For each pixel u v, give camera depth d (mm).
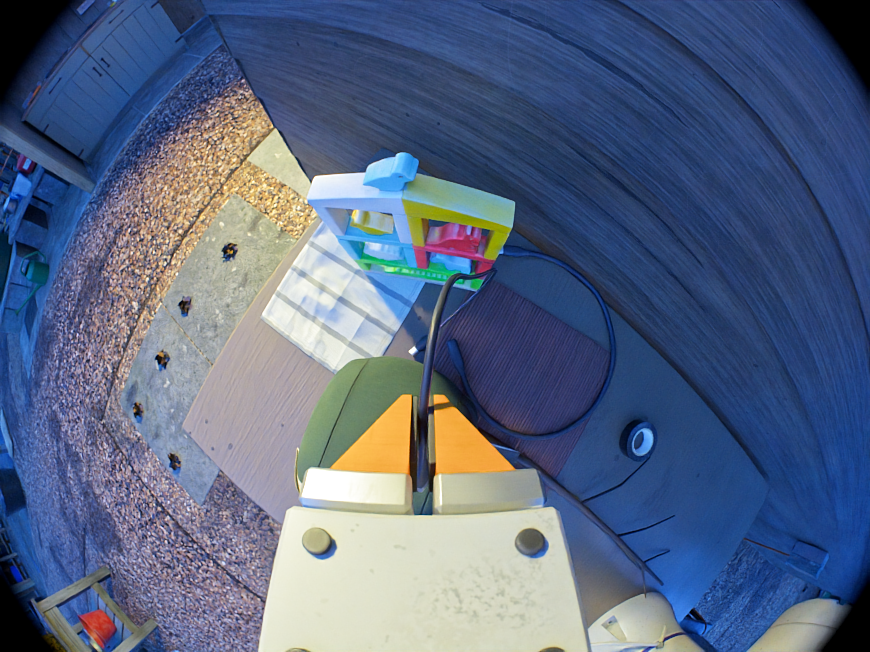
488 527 58
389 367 302
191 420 361
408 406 108
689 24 69
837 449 155
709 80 94
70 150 875
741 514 361
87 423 1010
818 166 65
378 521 59
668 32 84
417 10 169
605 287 394
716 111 108
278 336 374
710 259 215
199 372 1065
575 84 168
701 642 472
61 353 1035
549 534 56
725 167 135
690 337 321
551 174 281
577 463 368
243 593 975
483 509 71
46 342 1035
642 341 383
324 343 374
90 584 661
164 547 976
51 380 1013
